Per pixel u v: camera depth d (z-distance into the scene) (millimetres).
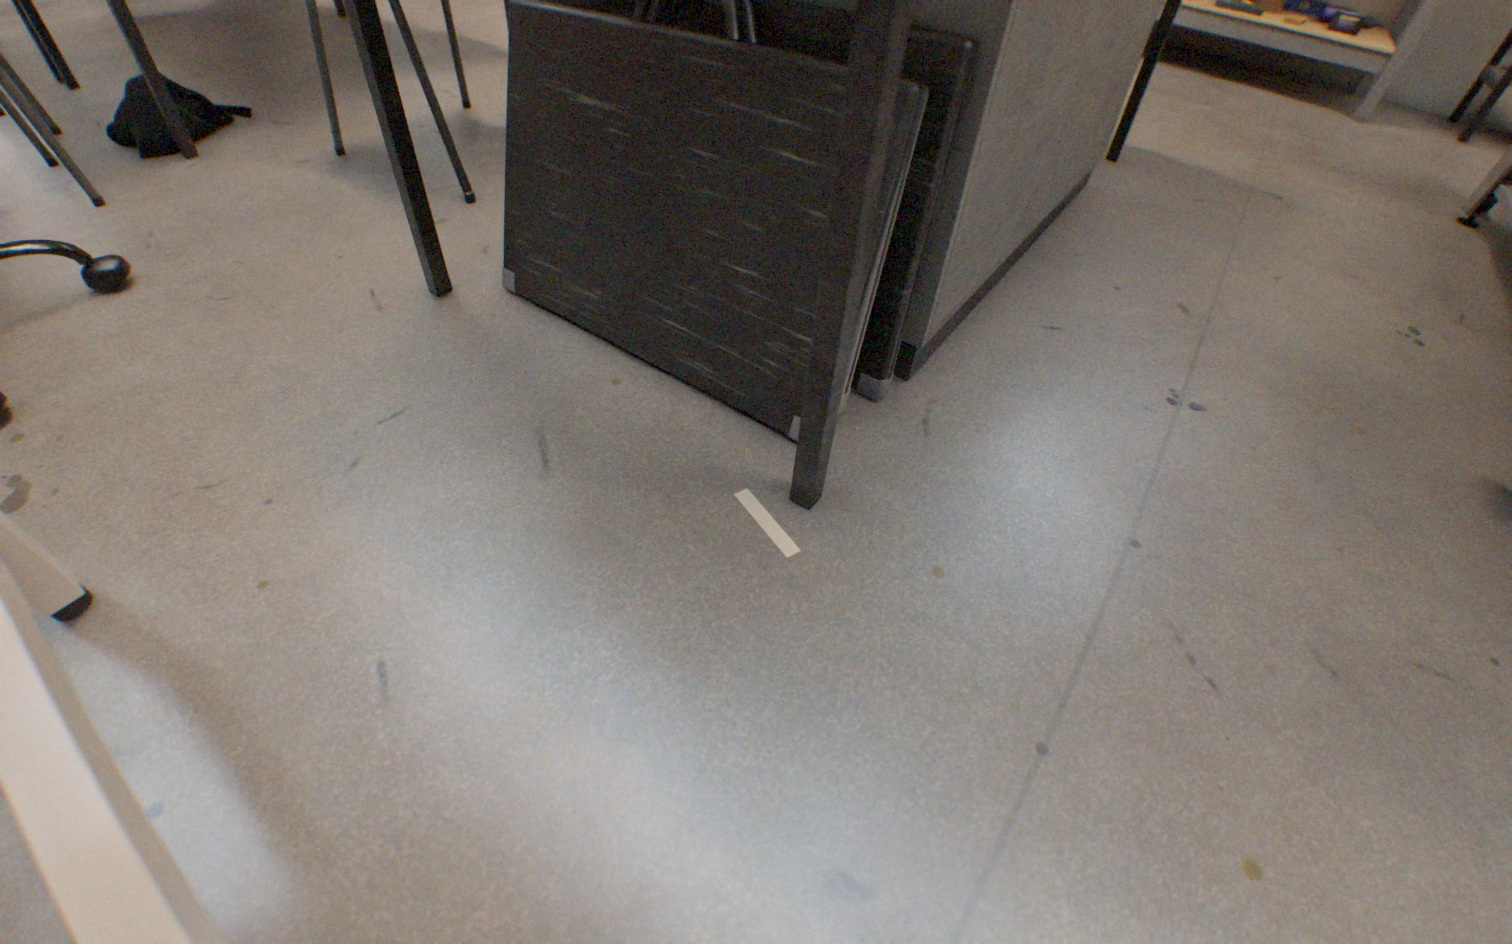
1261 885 520
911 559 755
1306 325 1161
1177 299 1193
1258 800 571
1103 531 793
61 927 459
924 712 629
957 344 1048
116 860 317
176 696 597
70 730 365
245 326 1020
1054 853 540
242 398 899
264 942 467
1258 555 774
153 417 866
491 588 705
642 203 859
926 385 972
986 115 691
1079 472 862
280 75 1991
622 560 739
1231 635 694
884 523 790
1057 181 1178
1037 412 942
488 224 1271
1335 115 2241
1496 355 1135
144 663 618
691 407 917
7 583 455
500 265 1163
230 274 1130
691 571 733
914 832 552
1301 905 509
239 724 584
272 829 524
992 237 960
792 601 711
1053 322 1109
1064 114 987
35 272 1129
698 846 539
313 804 541
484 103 1782
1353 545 790
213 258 1170
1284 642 689
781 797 570
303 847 517
